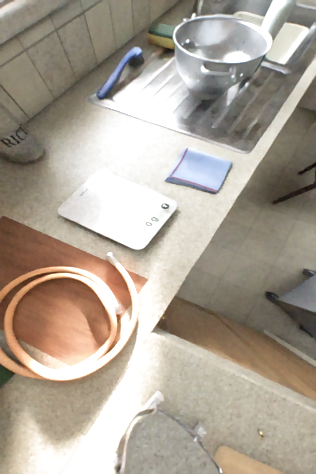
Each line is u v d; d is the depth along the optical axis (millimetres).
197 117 446
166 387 271
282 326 1102
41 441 250
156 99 463
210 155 386
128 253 334
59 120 431
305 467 246
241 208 1347
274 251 1248
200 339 450
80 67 454
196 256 334
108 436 252
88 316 299
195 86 416
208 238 345
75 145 409
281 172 1453
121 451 173
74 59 429
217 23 395
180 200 369
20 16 296
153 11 537
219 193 376
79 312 301
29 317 297
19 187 373
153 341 290
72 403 263
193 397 268
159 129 427
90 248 335
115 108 441
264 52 369
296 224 1314
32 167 389
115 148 408
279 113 450
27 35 332
